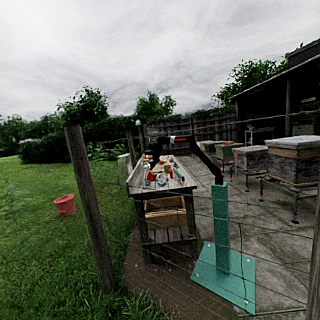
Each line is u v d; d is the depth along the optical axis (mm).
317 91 5092
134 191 1178
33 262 1517
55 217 2426
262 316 881
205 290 1061
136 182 1399
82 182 951
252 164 2427
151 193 1136
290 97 3809
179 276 1188
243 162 2516
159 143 1031
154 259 1365
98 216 1034
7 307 1113
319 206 327
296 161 1537
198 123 6527
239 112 6258
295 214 1580
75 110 13088
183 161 5455
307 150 1510
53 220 2345
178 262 1315
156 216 1446
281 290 999
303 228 1510
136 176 1523
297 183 1582
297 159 1530
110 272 1115
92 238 1029
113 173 4955
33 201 3341
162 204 1848
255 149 2431
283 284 1033
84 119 12826
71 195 2684
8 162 15758
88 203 981
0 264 1563
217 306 958
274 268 1151
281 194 2227
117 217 2178
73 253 1576
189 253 1395
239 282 1074
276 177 1828
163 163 2089
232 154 3272
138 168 1732
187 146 6710
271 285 1037
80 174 941
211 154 4147
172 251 1444
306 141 1483
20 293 1202
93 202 1001
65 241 1793
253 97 6126
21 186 4872
